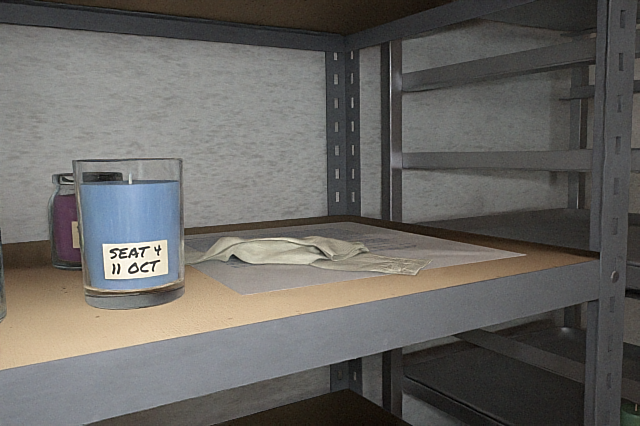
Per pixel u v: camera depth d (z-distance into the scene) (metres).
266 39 0.861
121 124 0.796
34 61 0.734
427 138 1.088
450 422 1.183
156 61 0.813
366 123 1.011
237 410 0.925
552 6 0.941
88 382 0.308
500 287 0.472
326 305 0.396
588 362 0.602
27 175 0.740
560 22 1.062
